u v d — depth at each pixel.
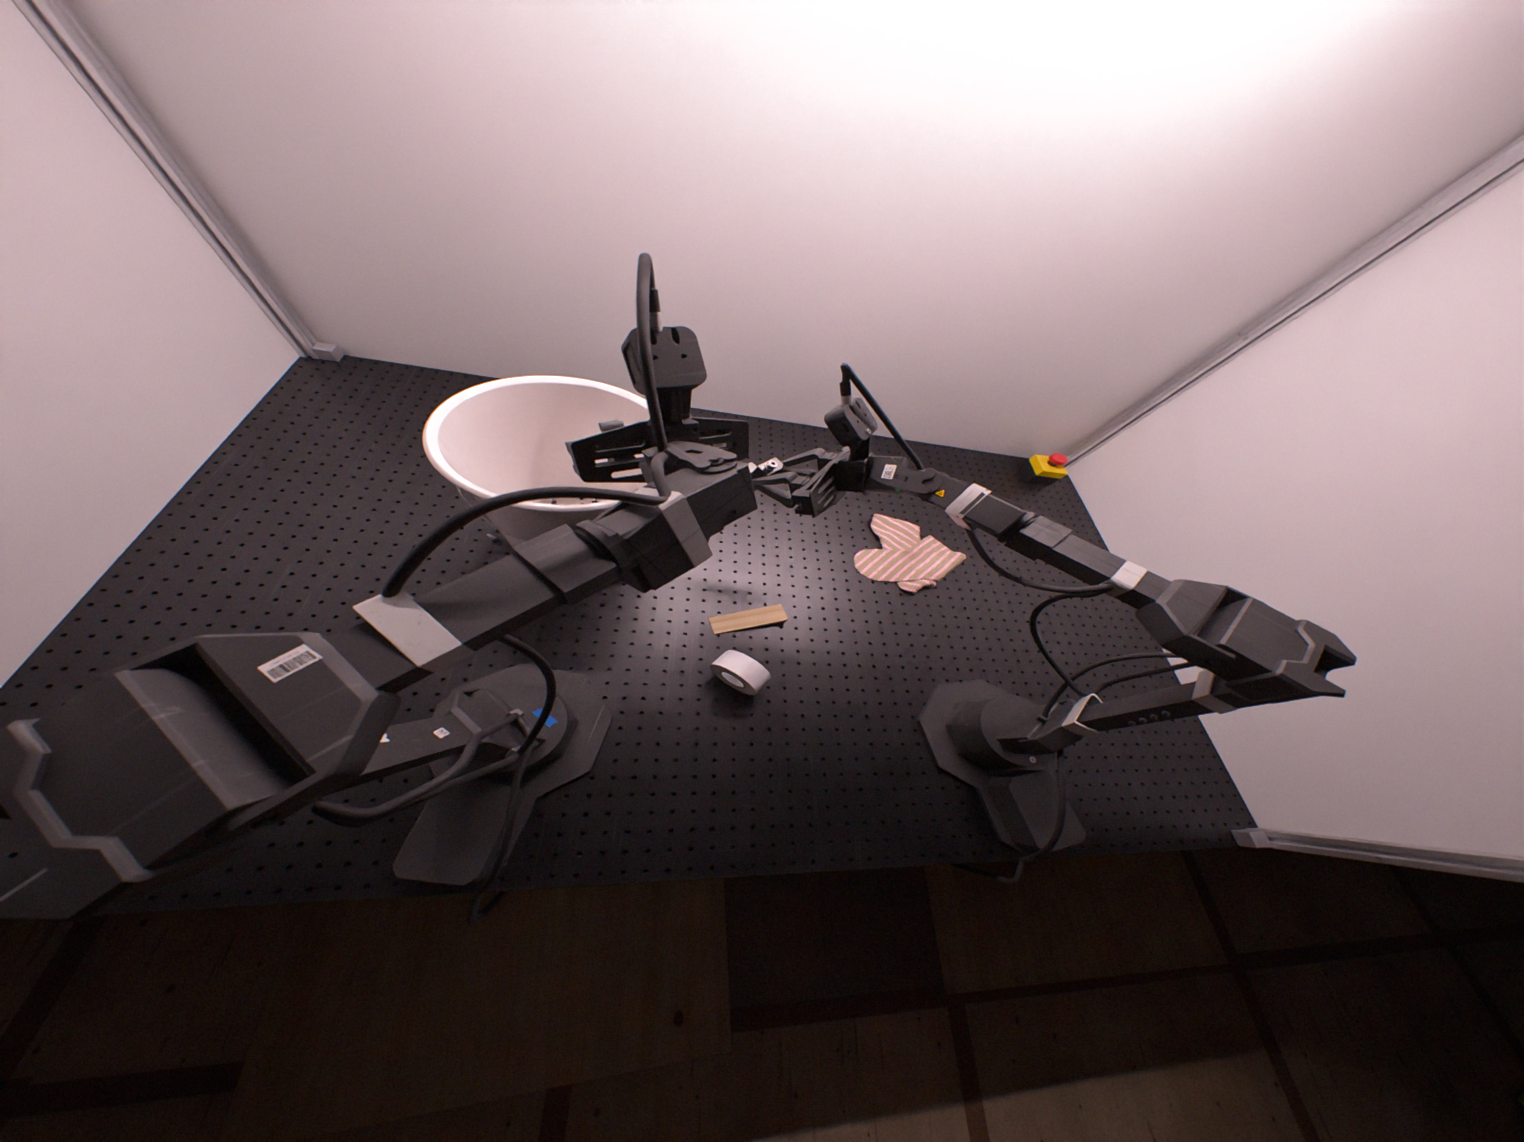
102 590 0.574
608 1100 0.944
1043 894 1.338
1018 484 1.107
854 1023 1.094
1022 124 0.555
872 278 0.733
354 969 0.964
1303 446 0.748
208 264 0.659
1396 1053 1.315
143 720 0.177
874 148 0.576
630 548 0.265
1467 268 0.613
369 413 0.806
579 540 0.259
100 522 0.571
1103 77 0.517
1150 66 0.509
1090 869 1.406
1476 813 0.556
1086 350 0.865
